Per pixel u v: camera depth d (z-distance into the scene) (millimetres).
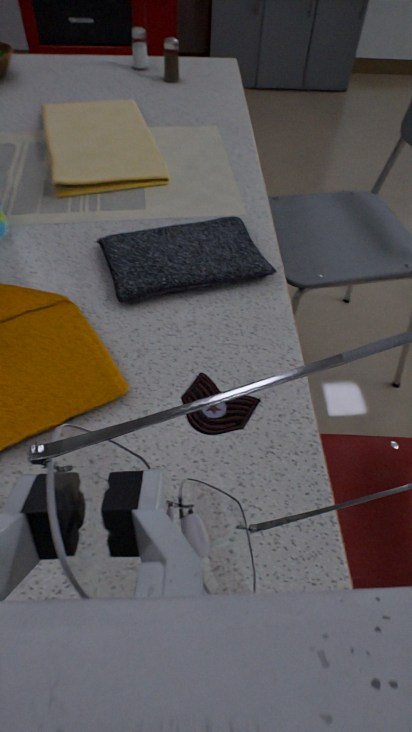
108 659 72
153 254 603
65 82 1059
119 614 79
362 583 639
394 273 1086
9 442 432
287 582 374
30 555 118
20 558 115
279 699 66
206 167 813
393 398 1428
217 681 68
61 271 619
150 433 461
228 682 68
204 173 799
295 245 1143
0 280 604
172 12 2398
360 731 62
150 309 576
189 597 82
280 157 2429
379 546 672
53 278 609
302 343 1567
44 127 852
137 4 2367
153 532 105
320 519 409
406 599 79
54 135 829
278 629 75
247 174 802
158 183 763
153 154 801
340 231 1188
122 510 113
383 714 63
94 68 1124
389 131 2684
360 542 676
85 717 65
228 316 572
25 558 117
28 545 117
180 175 792
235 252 610
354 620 76
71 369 494
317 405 1403
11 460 438
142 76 1096
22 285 599
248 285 611
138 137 843
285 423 473
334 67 2941
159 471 125
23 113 943
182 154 842
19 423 444
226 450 451
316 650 72
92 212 712
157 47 2522
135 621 77
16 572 115
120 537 118
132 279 571
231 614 78
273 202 1268
